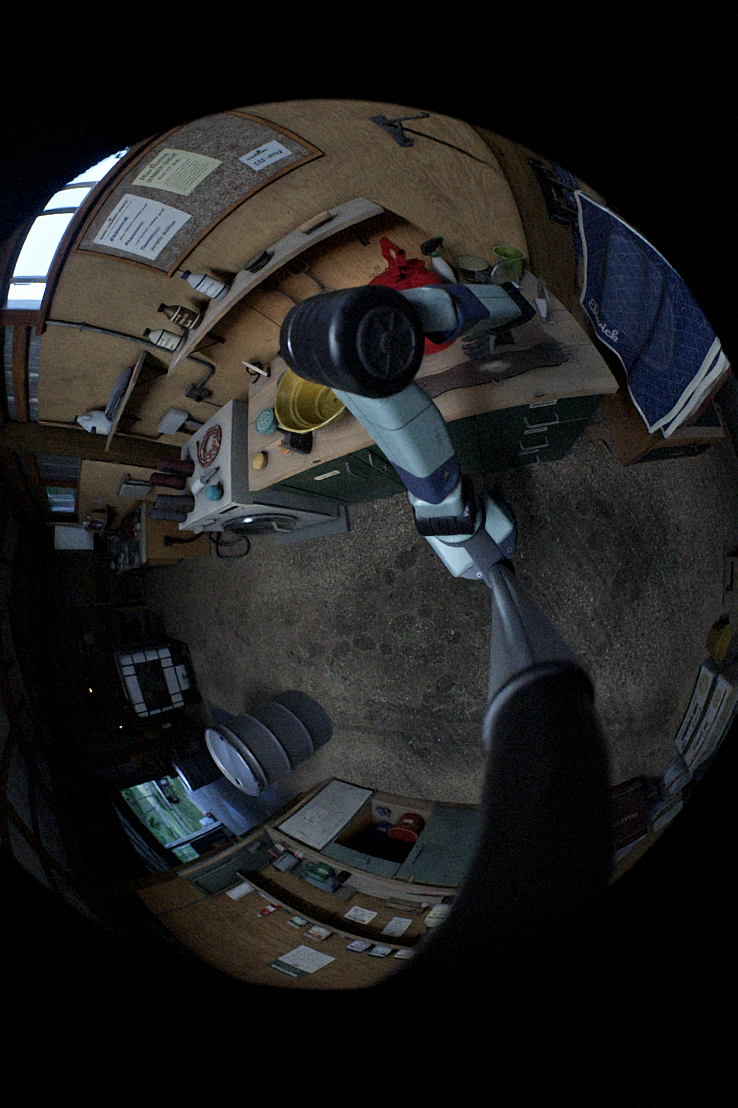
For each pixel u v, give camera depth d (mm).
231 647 2590
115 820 1833
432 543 673
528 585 1080
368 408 212
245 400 1266
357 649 1696
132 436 1260
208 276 392
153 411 1109
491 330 298
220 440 1106
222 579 2648
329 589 1835
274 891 538
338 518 1738
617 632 681
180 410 1179
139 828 2163
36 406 575
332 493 1313
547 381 388
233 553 2518
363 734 1636
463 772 1140
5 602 847
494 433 694
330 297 128
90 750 1761
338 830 1059
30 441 638
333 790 1566
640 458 482
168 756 4121
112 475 1448
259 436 993
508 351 438
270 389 969
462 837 697
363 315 125
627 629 632
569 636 896
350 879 610
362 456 867
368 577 1659
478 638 1235
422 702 1400
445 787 1190
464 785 1107
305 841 944
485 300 170
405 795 1364
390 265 341
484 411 534
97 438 1063
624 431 528
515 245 218
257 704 2369
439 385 563
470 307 165
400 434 235
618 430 582
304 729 1602
